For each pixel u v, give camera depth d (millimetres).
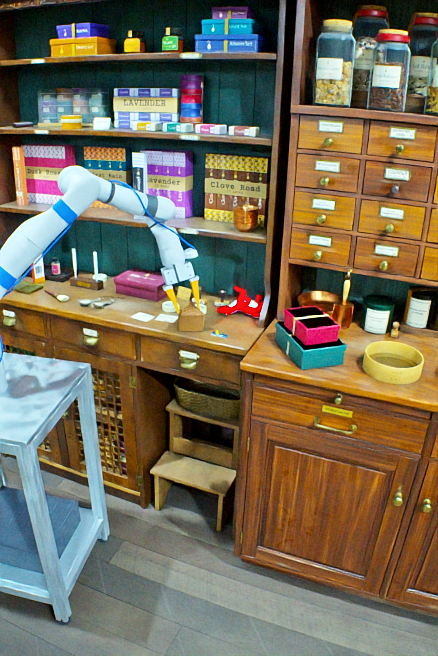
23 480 1338
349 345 1575
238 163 1745
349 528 1586
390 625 1642
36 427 1335
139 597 1737
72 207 1353
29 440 1291
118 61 1687
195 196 1912
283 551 1742
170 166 1819
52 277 2108
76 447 2145
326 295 1833
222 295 1897
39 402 1442
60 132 1800
